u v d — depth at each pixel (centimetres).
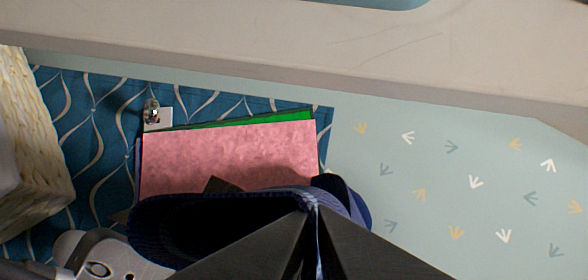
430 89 20.1
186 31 21.6
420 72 19.9
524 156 52.6
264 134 55.4
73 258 25.4
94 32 22.0
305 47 20.8
